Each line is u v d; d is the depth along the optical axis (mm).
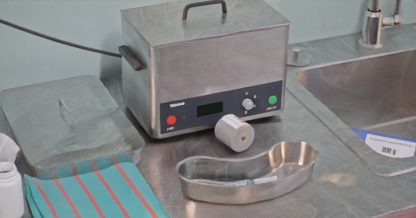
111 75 1905
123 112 1691
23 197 1522
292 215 1491
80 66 1866
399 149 1848
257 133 1712
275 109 1744
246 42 1649
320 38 2076
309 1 2017
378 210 1505
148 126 1670
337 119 1757
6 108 1698
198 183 1491
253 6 1731
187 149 1661
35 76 1835
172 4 1733
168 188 1553
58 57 1837
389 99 2066
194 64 1627
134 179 1541
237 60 1659
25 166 1603
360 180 1581
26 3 1756
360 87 2019
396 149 1849
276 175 1590
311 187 1561
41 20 1785
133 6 1852
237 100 1699
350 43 2050
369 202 1525
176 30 1633
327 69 1964
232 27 1647
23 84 1833
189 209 1502
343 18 2076
